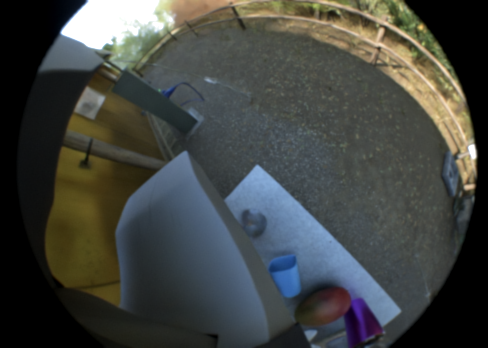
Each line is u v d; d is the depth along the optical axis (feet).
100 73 3.134
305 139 3.379
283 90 3.917
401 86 1.927
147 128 5.591
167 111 3.754
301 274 0.765
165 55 11.672
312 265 0.756
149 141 4.882
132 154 2.400
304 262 0.786
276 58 4.351
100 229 1.108
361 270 0.567
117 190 2.014
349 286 0.560
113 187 1.951
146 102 2.973
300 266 0.788
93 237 0.888
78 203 0.923
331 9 2.591
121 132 3.441
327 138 3.148
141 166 2.695
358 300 0.431
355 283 0.545
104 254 0.881
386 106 2.411
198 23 12.421
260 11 6.323
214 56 6.072
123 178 2.399
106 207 1.502
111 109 3.551
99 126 2.429
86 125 1.841
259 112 4.058
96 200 1.357
